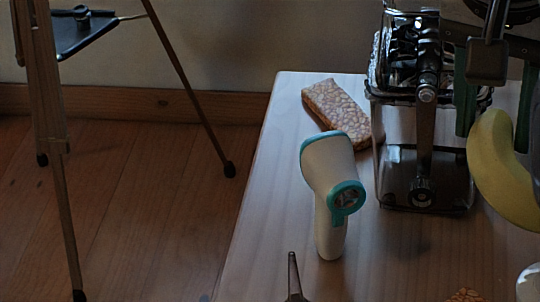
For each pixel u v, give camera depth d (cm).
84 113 258.4
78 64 249.0
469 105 66.7
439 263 86.8
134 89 249.6
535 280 64.2
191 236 221.2
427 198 83.8
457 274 85.5
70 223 197.5
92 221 228.0
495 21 53.2
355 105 103.6
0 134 257.7
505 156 64.2
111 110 255.8
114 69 247.9
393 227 90.8
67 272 215.6
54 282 213.6
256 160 100.2
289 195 95.6
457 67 64.2
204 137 248.8
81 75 251.4
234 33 233.2
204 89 246.9
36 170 244.6
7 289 213.0
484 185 63.8
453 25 60.0
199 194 232.1
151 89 248.8
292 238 90.9
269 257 89.3
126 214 228.9
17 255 221.2
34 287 212.9
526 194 61.7
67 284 212.8
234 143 245.9
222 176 236.4
